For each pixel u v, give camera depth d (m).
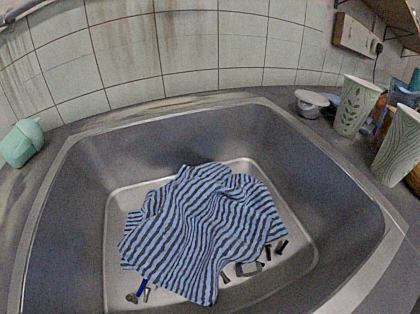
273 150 0.347
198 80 0.390
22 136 0.184
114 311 0.165
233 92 0.406
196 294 0.173
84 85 0.293
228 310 0.180
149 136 0.317
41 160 0.215
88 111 0.334
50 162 0.210
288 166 0.306
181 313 0.177
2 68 0.158
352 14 0.348
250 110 0.357
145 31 0.273
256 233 0.245
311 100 0.256
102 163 0.311
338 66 0.490
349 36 0.365
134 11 0.237
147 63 0.321
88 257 0.197
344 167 0.183
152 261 0.215
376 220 0.127
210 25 0.306
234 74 0.408
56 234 0.149
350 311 0.062
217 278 0.197
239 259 0.209
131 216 0.305
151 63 0.325
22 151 0.174
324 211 0.225
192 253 0.247
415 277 0.053
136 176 0.365
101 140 0.282
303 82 0.495
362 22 0.376
